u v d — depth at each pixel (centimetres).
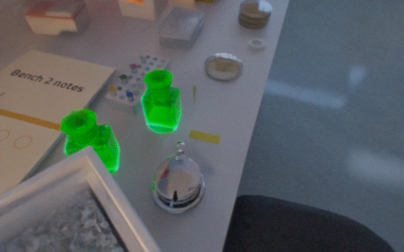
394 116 169.8
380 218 125.8
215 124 47.1
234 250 55.2
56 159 41.6
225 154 42.8
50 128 42.2
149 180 39.4
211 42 65.2
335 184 136.5
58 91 48.0
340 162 145.6
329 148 151.8
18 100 46.2
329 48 220.7
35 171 40.1
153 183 38.6
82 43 63.5
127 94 45.7
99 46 62.8
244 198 62.6
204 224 35.3
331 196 132.1
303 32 237.3
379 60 210.2
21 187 27.5
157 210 36.4
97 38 65.1
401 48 221.1
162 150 43.1
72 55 60.1
